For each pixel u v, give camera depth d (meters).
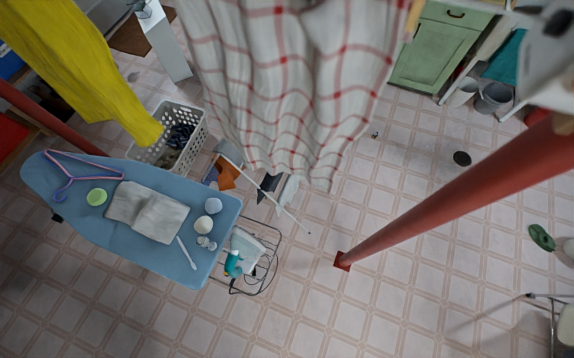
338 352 1.575
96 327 1.654
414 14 0.262
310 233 1.863
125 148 2.196
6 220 1.956
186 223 1.001
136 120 0.799
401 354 1.565
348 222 1.901
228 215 1.011
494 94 2.250
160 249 0.962
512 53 1.636
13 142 2.024
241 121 0.541
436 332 1.608
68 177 1.091
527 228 1.859
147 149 2.029
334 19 0.279
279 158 0.690
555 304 1.659
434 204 0.566
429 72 2.105
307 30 0.290
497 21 1.635
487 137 2.175
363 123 0.463
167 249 0.962
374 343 1.591
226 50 0.396
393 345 1.585
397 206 1.944
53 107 2.376
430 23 1.777
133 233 0.989
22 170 1.109
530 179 0.362
